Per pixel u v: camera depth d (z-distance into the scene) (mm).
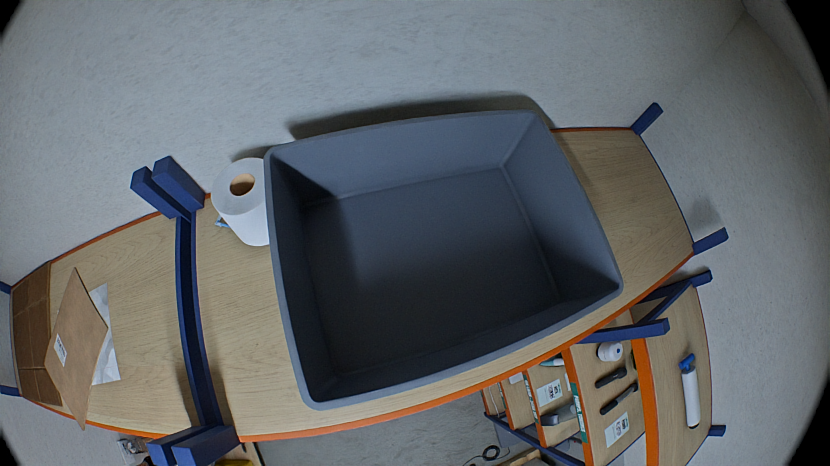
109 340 316
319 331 361
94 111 183
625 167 580
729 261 445
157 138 292
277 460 1608
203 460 205
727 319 441
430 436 1818
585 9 270
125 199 357
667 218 541
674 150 604
